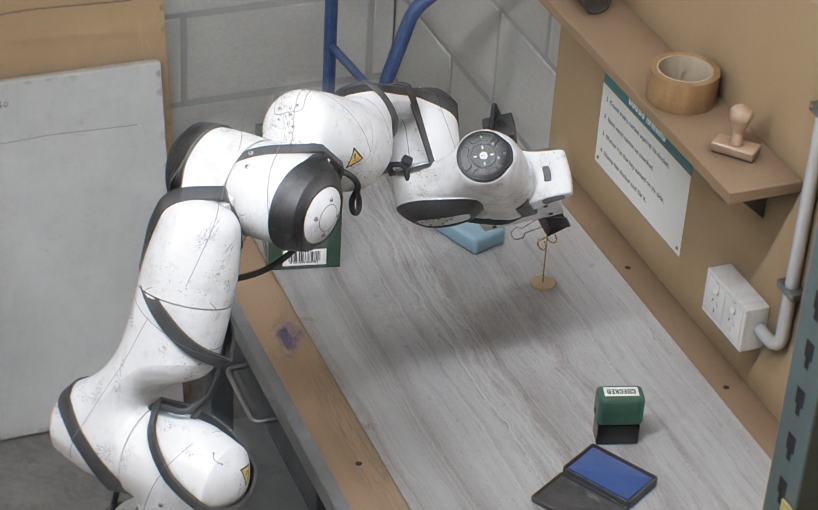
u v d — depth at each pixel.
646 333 3.139
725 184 2.785
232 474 2.344
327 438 2.895
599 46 3.091
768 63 2.837
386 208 3.389
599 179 3.409
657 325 3.158
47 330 4.197
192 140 2.393
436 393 2.989
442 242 3.315
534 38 3.664
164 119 4.143
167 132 4.156
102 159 4.099
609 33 3.127
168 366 2.330
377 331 3.107
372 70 4.366
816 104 2.704
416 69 4.241
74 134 4.058
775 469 1.851
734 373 3.072
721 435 2.944
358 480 2.824
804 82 2.758
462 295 3.196
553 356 3.078
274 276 3.216
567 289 3.225
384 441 2.893
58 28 3.989
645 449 2.909
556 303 3.192
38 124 4.022
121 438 2.366
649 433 2.939
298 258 3.219
